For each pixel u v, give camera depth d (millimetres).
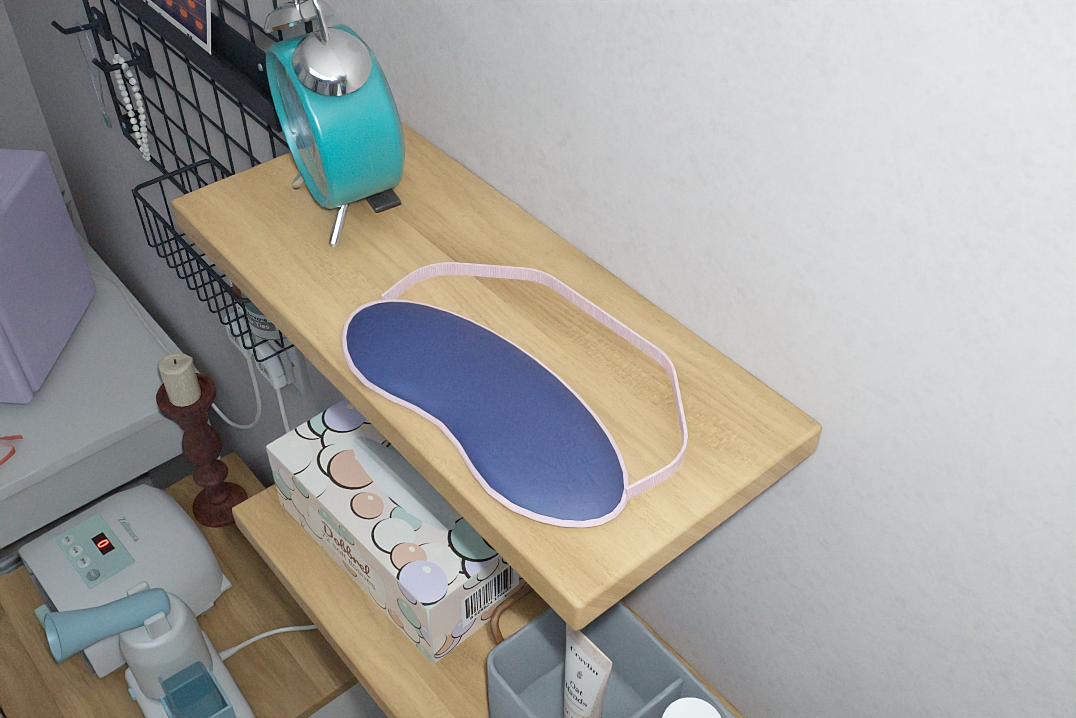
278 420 1369
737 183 511
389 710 747
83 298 1571
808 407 544
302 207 667
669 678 695
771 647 678
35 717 1257
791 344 533
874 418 510
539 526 490
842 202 465
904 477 512
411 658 774
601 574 472
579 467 503
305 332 585
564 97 587
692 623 745
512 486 497
